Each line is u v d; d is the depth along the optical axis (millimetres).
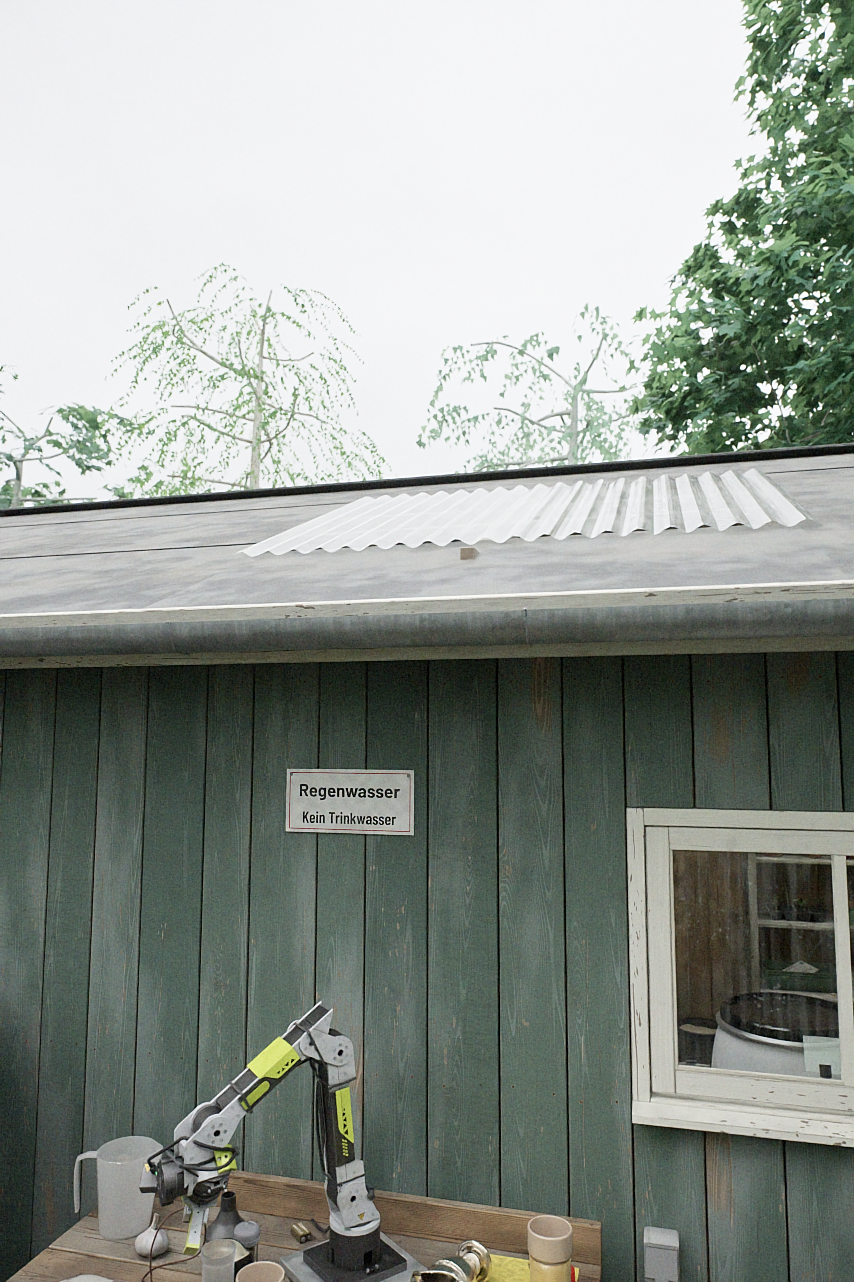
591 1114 1760
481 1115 1814
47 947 2116
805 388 9093
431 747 1921
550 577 1797
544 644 1631
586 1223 1677
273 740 2020
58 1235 2031
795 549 1826
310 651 1751
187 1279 1615
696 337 8699
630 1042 1782
